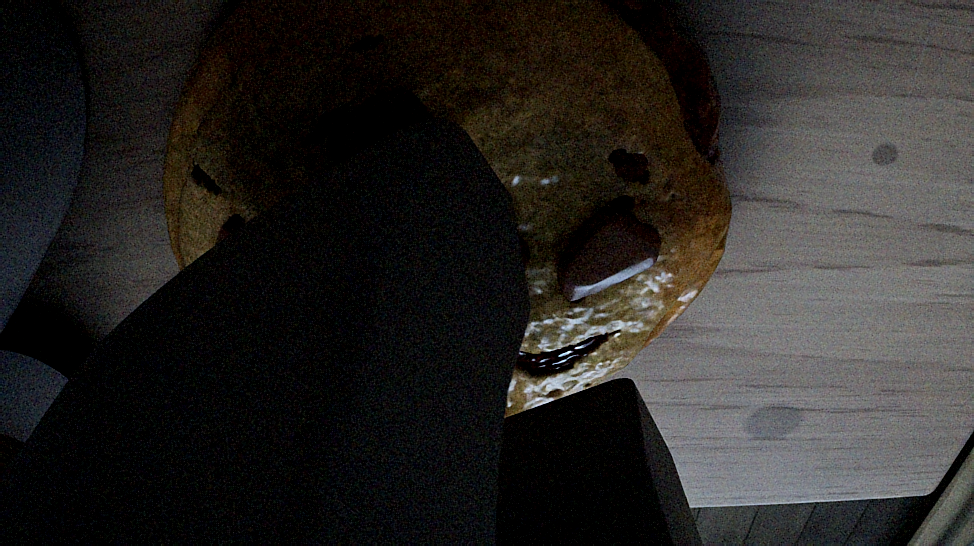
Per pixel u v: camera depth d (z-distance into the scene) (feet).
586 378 0.530
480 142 0.374
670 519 0.335
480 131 0.369
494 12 0.336
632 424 0.373
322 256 0.176
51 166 0.321
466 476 0.179
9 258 0.296
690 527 0.378
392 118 0.348
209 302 0.197
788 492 0.809
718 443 0.728
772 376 0.670
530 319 0.465
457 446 0.180
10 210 0.287
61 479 0.187
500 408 0.210
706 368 0.650
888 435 0.762
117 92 0.358
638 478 0.338
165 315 0.217
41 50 0.294
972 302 0.640
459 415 0.187
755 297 0.600
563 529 0.337
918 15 0.443
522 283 0.285
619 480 0.341
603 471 0.348
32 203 0.307
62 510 0.174
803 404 0.705
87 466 0.179
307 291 0.167
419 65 0.340
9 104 0.276
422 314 0.188
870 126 0.501
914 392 0.718
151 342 0.206
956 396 0.733
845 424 0.737
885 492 0.840
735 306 0.603
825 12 0.436
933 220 0.569
